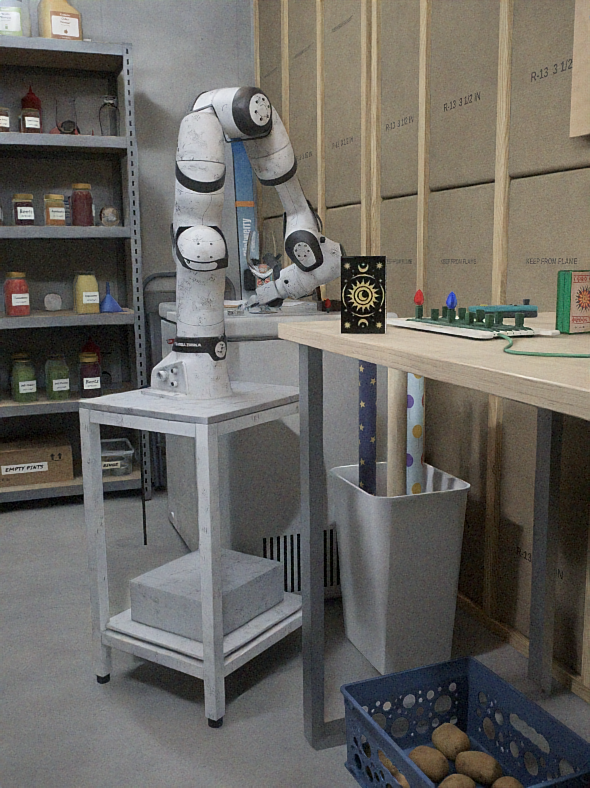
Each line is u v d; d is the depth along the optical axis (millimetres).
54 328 3686
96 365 3352
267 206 3797
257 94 1812
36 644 2180
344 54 2885
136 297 3324
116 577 2634
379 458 2359
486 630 2232
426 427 2505
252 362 2183
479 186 2150
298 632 2232
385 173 2653
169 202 3775
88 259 3691
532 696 1869
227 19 3739
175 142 3743
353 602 2107
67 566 2734
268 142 1942
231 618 1898
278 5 3477
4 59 3352
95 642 1957
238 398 1875
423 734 1703
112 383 3777
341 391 2286
